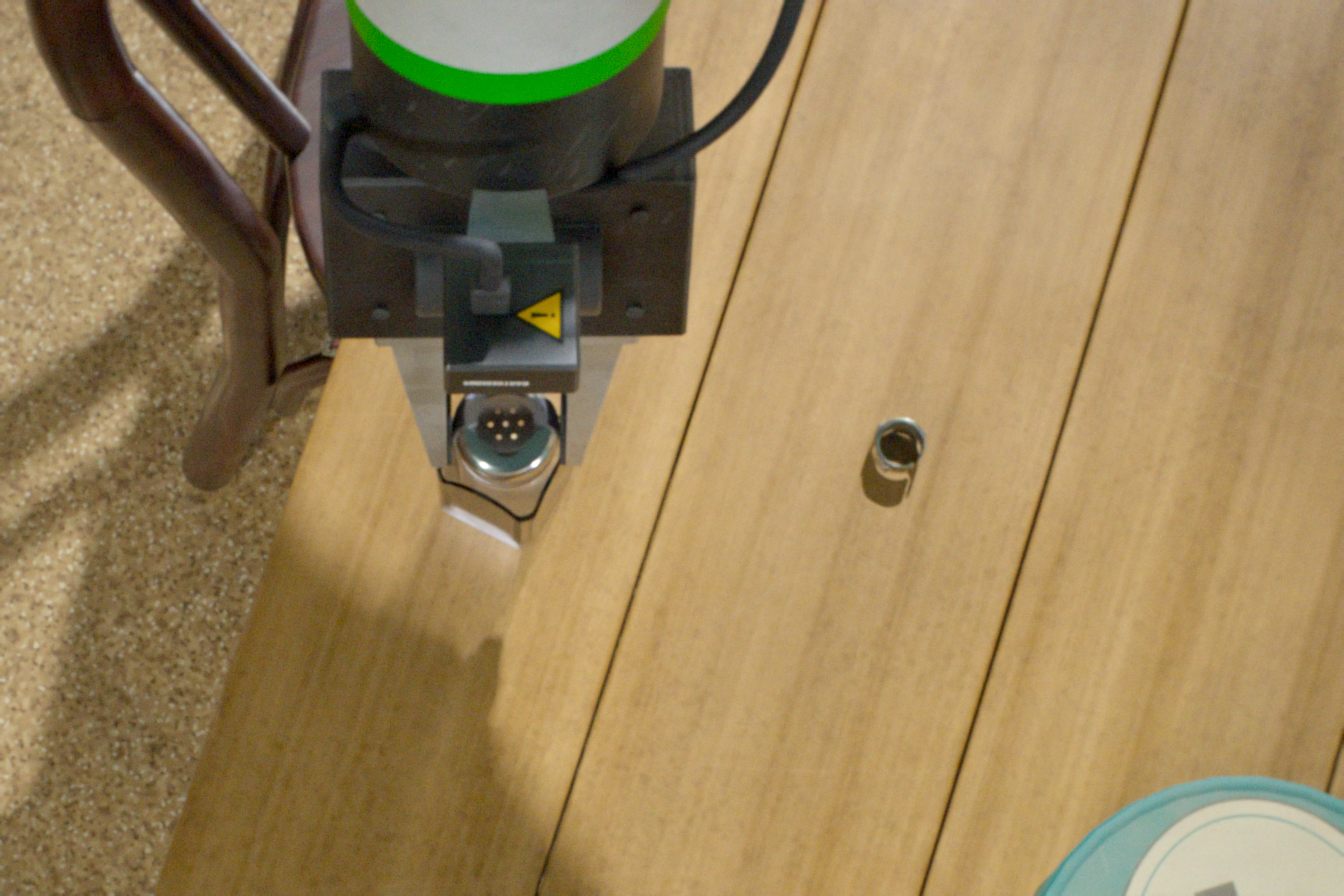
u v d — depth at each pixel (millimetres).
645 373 1445
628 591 1432
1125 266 1452
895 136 1460
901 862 1417
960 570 1434
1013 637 1430
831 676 1427
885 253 1452
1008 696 1426
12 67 2243
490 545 1435
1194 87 1463
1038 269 1452
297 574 1433
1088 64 1464
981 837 1418
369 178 1192
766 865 1417
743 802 1420
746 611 1431
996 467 1440
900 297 1450
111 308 2221
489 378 1135
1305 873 1339
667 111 1206
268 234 1742
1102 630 1430
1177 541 1436
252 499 2203
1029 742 1424
